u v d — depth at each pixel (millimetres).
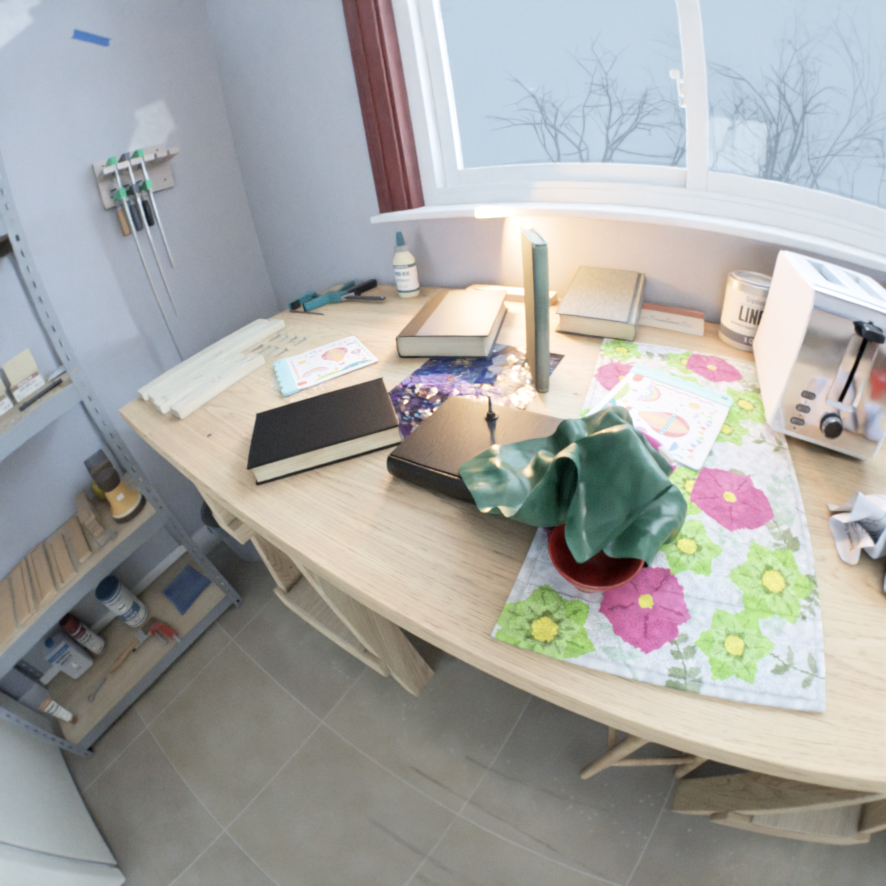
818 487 329
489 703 936
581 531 280
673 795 623
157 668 995
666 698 220
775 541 292
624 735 789
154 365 1162
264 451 480
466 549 363
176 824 634
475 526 383
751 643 228
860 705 152
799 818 341
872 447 311
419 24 683
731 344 597
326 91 843
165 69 797
